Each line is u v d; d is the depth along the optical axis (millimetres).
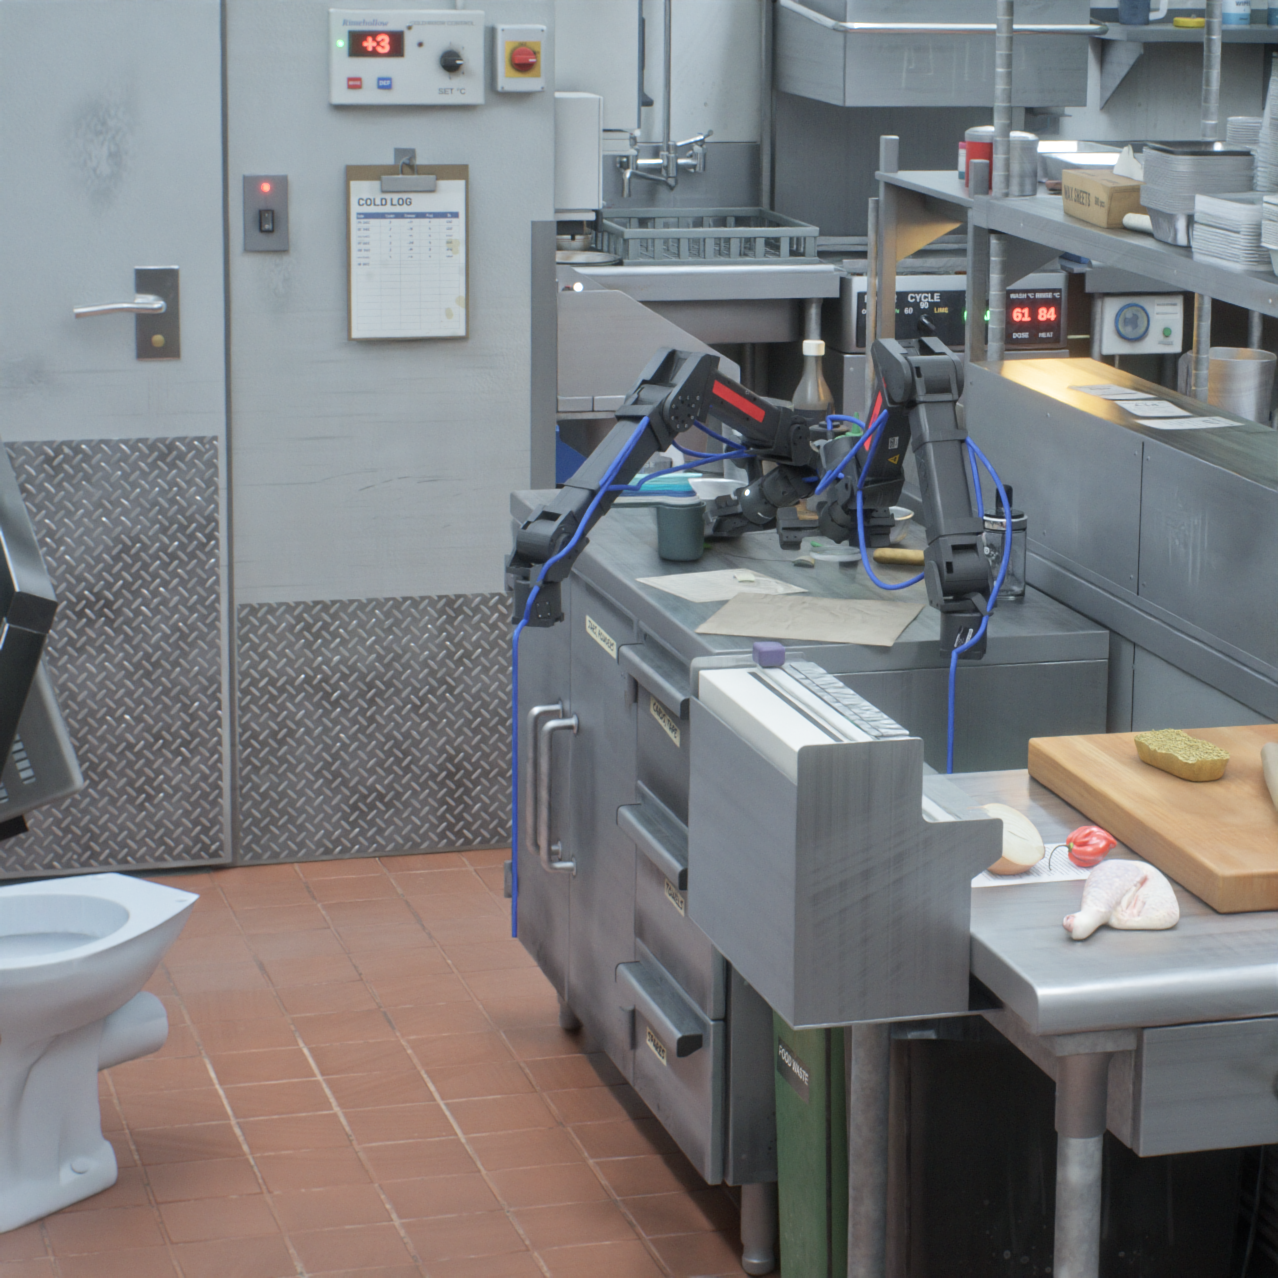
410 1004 6076
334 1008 6046
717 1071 4844
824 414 5891
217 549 6687
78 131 6468
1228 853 3533
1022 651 4877
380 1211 5168
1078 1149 3332
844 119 9610
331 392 6741
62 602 6611
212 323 6610
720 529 5325
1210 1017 3300
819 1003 3358
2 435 6522
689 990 4923
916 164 9700
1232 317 10178
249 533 6738
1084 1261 3353
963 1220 4328
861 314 9056
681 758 4907
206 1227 5091
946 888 3380
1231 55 10030
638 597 5089
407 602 6861
